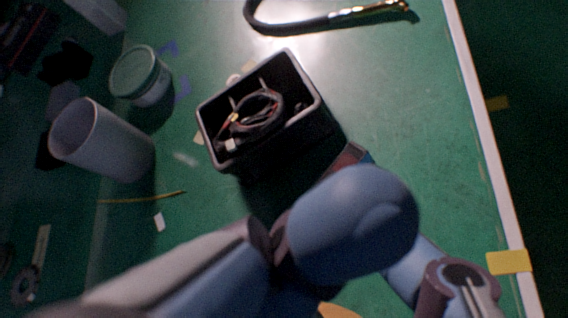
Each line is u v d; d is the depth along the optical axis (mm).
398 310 329
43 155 593
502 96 1142
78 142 497
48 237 554
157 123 540
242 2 555
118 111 586
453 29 399
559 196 992
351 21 460
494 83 1166
